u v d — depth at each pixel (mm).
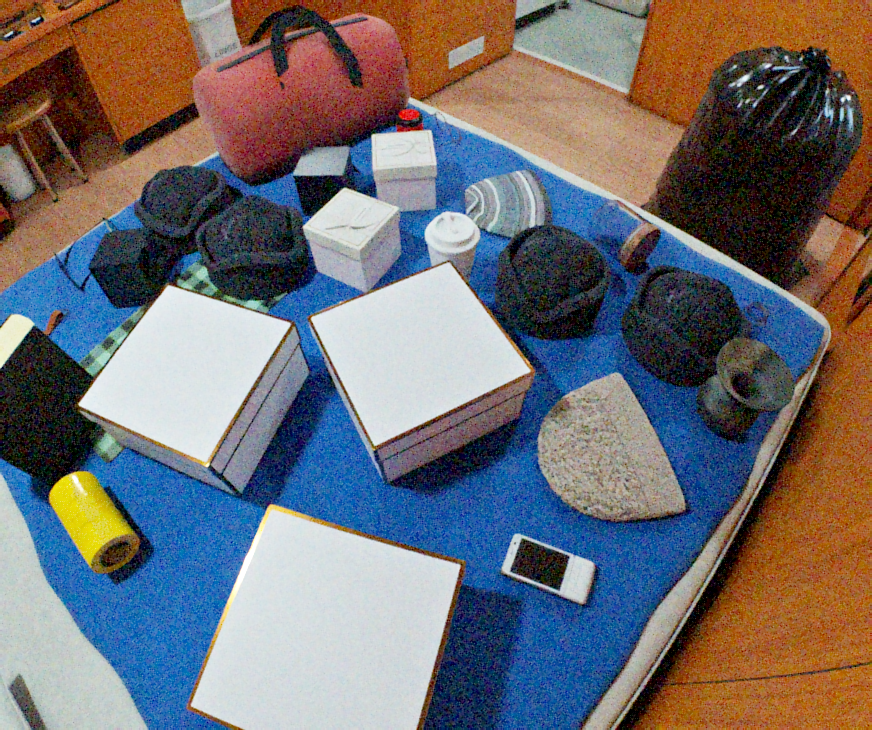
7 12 1724
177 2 2007
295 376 839
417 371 729
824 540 537
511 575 689
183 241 1032
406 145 1057
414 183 1059
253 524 750
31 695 598
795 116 1247
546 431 804
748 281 1010
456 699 623
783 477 843
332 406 859
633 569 710
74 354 922
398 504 768
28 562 709
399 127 1203
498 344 753
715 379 809
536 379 885
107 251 913
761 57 1283
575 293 862
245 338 760
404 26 2430
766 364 757
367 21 1150
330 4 2650
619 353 914
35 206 2148
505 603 689
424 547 733
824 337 953
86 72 1894
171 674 630
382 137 1077
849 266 1403
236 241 908
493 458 807
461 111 2444
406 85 1244
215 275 948
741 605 642
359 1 2500
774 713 386
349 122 1196
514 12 2654
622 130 2365
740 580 711
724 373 752
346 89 1140
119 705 606
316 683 515
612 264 1033
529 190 1138
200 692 505
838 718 299
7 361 631
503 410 785
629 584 699
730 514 759
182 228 1017
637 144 2302
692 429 830
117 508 759
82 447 816
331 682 516
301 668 523
